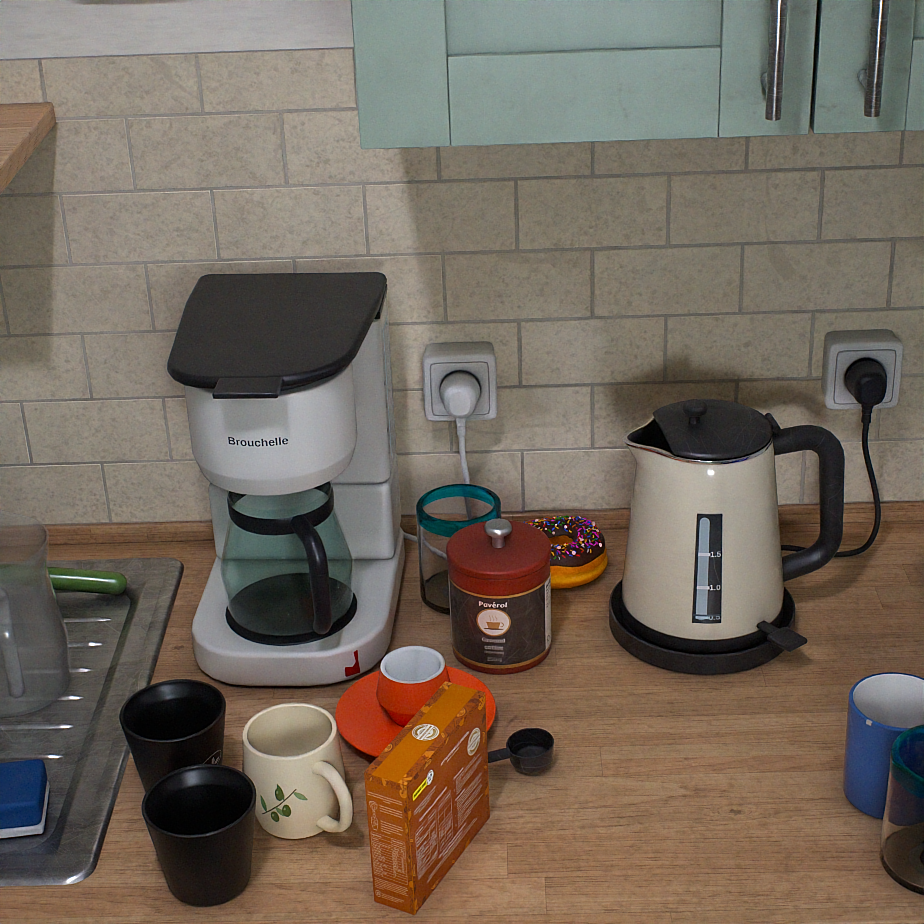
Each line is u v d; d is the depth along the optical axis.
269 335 1.510
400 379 1.751
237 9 1.582
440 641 1.647
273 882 1.350
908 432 1.775
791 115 1.288
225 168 1.646
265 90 1.609
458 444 1.786
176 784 1.347
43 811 1.429
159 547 1.829
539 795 1.434
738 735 1.497
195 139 1.632
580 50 1.272
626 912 1.305
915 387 1.750
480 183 1.651
